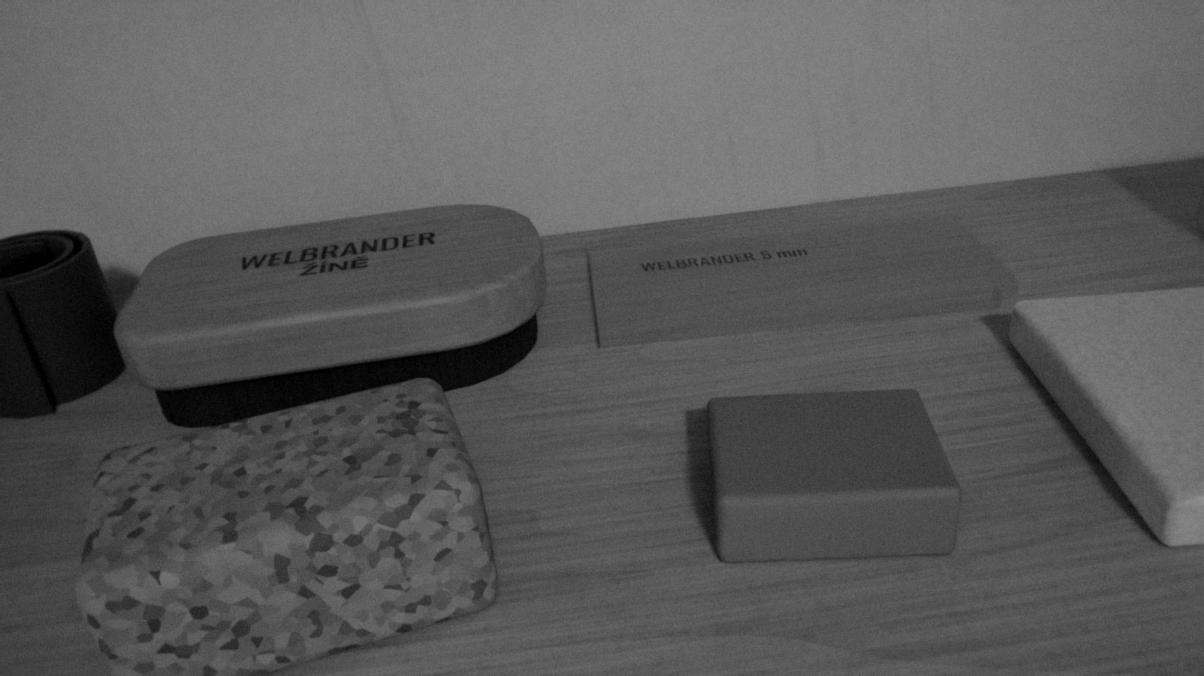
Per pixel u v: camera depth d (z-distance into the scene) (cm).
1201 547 20.4
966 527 21.5
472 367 28.0
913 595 19.9
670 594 20.5
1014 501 22.1
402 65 33.7
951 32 35.4
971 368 27.0
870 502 20.0
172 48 32.5
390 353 26.8
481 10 33.2
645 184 36.9
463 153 35.5
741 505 20.2
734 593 20.3
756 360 28.3
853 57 35.5
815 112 36.3
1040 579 20.0
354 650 19.8
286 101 33.8
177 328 25.8
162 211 35.2
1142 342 24.8
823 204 37.8
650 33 34.2
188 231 35.7
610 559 21.5
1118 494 22.0
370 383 27.6
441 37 33.4
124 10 31.8
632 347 29.5
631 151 36.2
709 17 34.2
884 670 18.3
